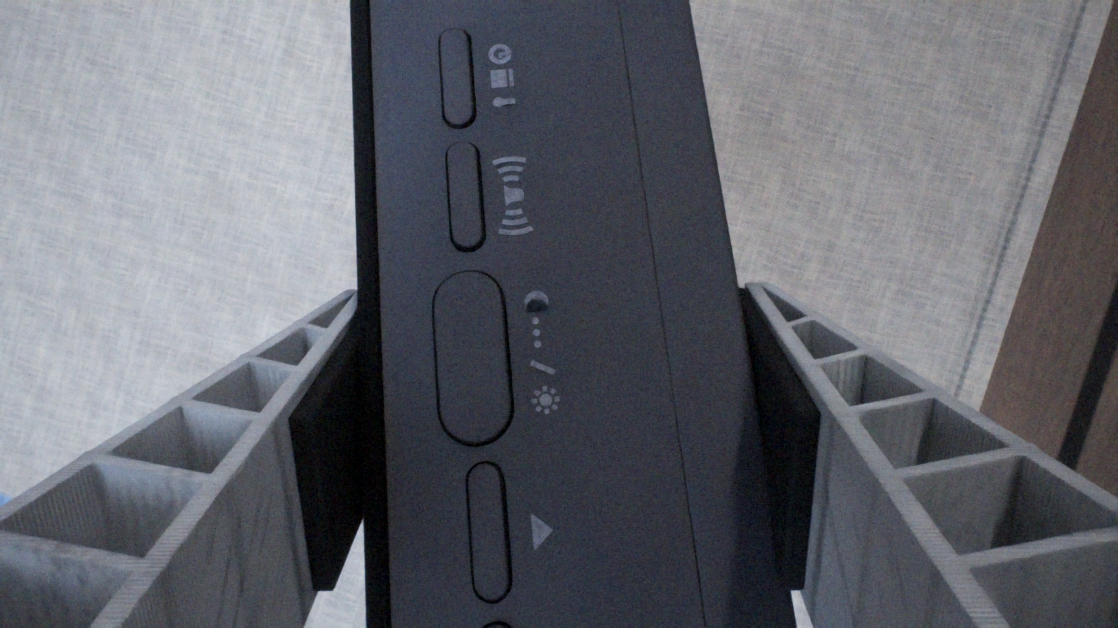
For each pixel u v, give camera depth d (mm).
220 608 56
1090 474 262
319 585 75
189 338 279
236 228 276
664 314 83
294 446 70
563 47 93
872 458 58
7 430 284
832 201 263
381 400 82
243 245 276
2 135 280
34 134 279
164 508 60
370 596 75
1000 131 258
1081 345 260
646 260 85
